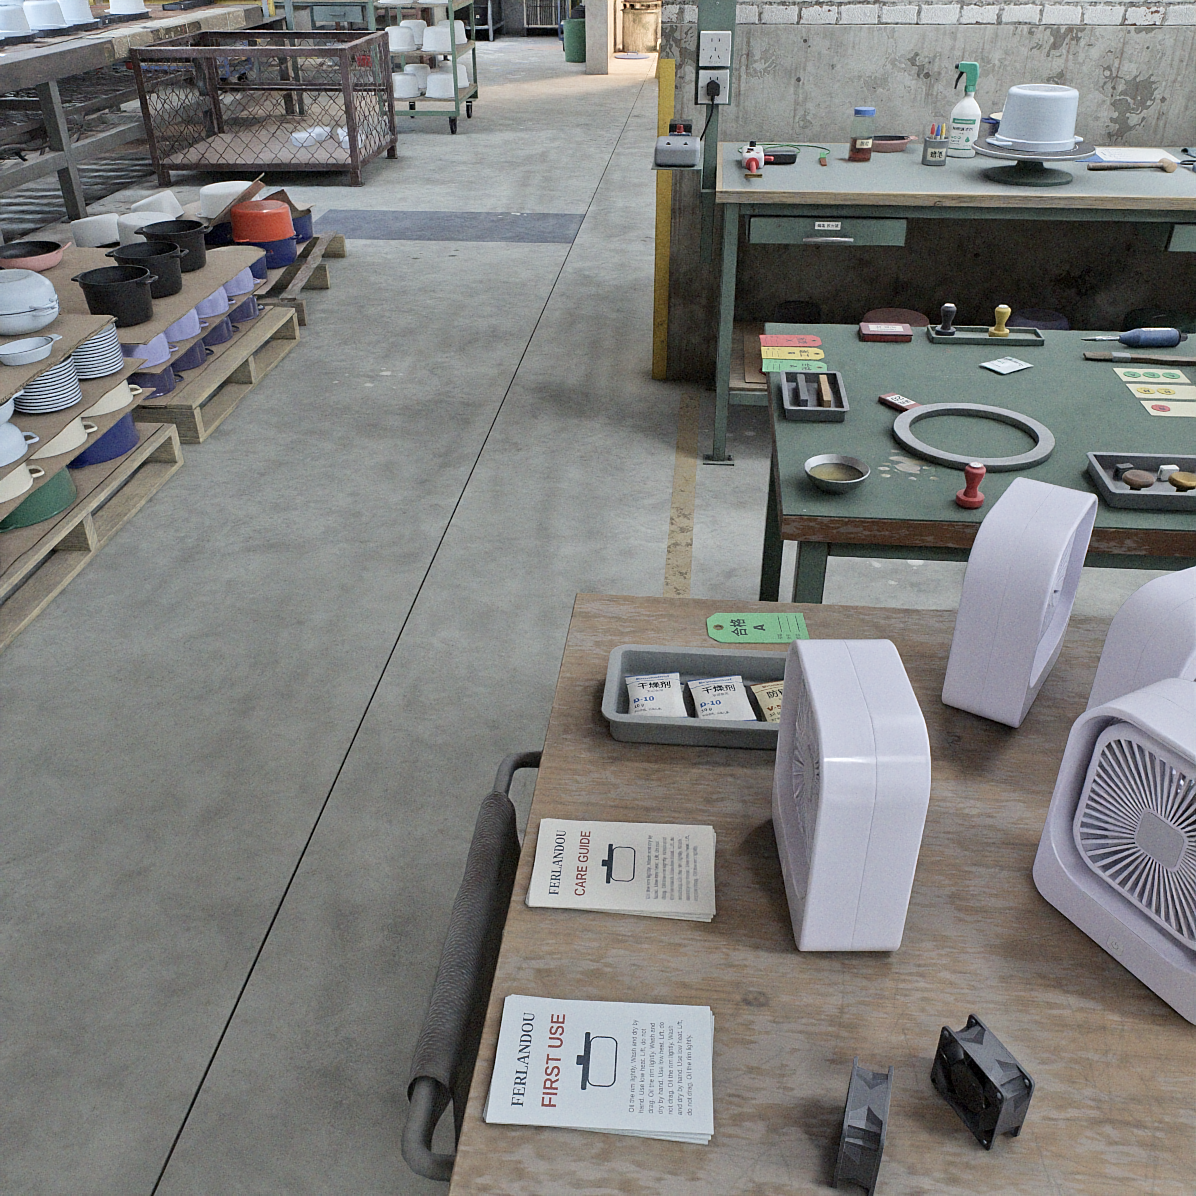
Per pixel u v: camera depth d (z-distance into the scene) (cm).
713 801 101.7
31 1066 176.0
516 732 246.1
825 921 83.7
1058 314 377.5
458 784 231.7
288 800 227.8
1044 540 101.3
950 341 205.6
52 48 619.1
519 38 1487.3
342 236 570.1
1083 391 185.8
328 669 266.6
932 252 393.3
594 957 86.8
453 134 877.5
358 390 418.8
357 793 229.5
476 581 300.8
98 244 499.4
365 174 750.4
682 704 110.9
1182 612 91.0
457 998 93.4
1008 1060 72.1
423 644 275.4
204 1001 186.3
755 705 113.3
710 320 413.4
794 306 382.0
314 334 473.3
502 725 248.2
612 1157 73.0
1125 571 303.6
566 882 92.8
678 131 345.6
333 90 782.3
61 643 276.6
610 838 97.1
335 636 278.6
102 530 322.1
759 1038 80.5
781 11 359.1
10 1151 164.0
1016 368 193.6
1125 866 88.5
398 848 216.1
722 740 107.3
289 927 199.6
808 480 157.8
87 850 216.1
